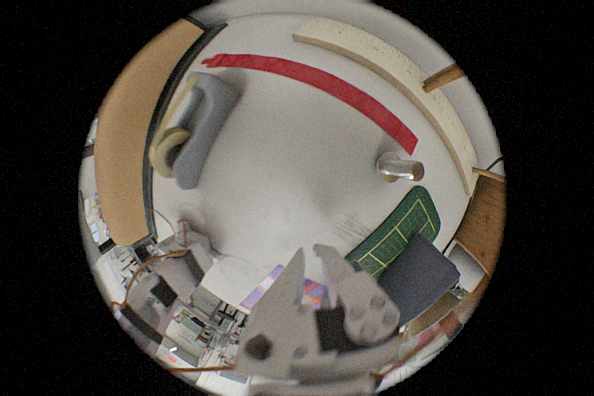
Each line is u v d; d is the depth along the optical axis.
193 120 0.108
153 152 0.074
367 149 0.112
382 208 0.126
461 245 0.080
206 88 0.067
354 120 0.105
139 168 0.134
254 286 0.207
